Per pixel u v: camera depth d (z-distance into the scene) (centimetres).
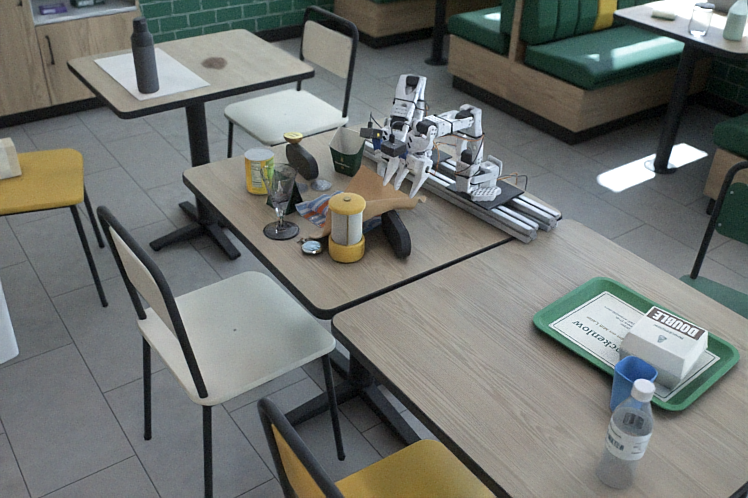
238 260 300.6
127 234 160.3
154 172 361.0
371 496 151.5
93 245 306.3
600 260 174.8
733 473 122.5
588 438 128.2
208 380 178.0
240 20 507.1
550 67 392.2
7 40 370.7
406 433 221.2
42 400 232.5
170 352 185.7
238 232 180.6
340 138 206.8
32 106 393.6
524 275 168.7
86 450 216.5
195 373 167.0
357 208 163.6
